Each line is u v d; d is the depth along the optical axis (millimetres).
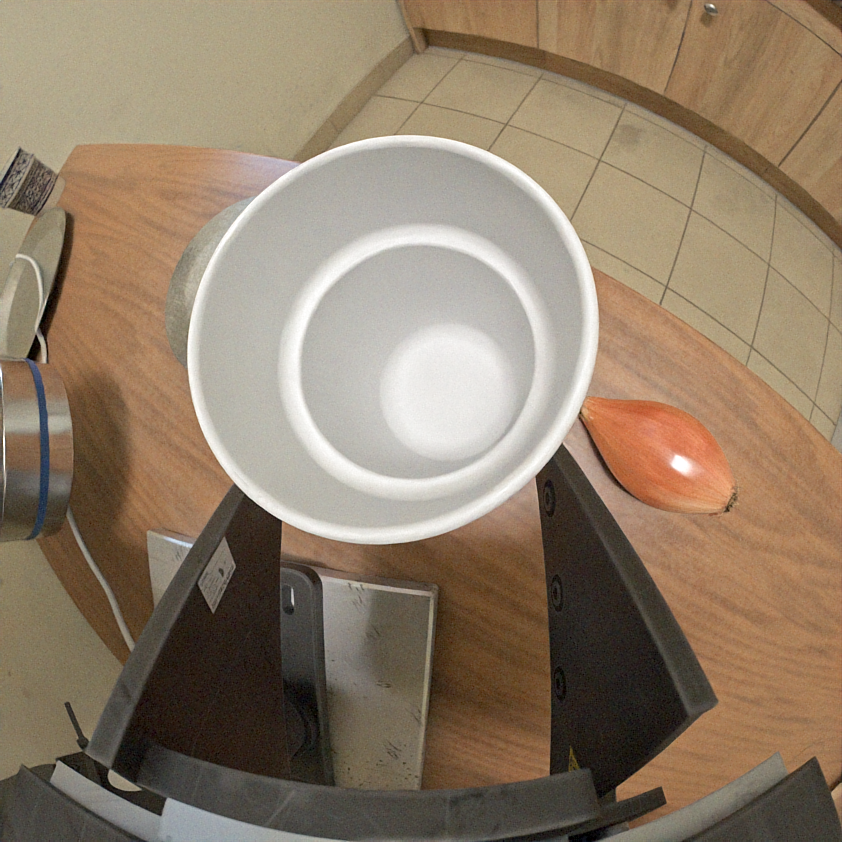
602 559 56
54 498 156
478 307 144
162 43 406
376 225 103
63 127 362
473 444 176
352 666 172
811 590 131
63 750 119
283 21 592
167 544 200
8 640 159
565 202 916
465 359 180
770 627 137
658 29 484
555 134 928
